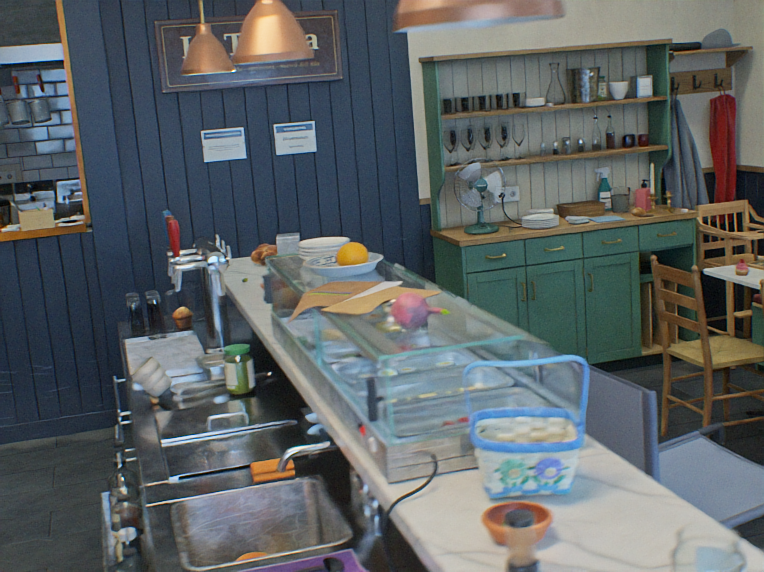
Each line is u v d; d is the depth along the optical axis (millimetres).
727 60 6512
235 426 2830
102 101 5449
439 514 1729
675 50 6270
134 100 5591
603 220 5941
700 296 4601
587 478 1830
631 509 1692
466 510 1736
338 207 5997
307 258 2765
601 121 6321
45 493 4946
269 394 3151
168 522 2276
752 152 6485
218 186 5790
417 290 2333
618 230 5935
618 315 6035
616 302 6017
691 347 4951
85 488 4970
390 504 1811
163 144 5670
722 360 4704
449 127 6064
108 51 5513
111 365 5692
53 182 7775
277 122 5819
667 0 6353
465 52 6060
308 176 5918
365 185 6018
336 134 5922
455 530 1665
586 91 6046
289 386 3217
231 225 5846
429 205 6145
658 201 6403
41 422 5736
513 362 1750
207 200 5786
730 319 6008
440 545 1616
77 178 7691
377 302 2175
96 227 5548
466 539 1630
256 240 5899
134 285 5755
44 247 5591
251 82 5721
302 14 5735
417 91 6021
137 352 3684
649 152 6432
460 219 6179
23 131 7655
